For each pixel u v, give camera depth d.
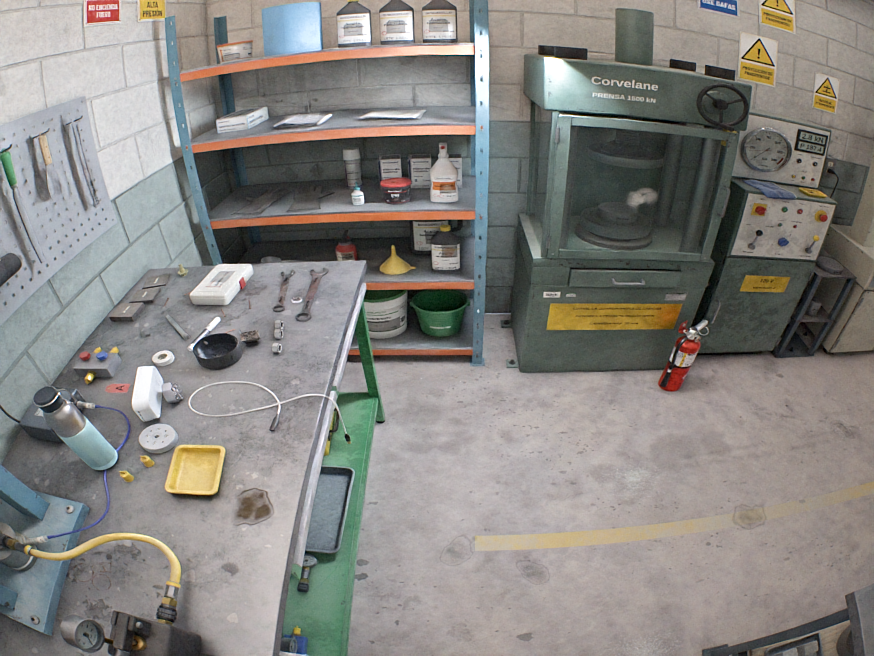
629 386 2.144
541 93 1.392
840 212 2.090
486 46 1.296
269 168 2.052
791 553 1.288
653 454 1.798
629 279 1.843
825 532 1.332
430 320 2.218
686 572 1.311
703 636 1.059
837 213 2.097
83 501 0.718
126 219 1.345
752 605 1.129
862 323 2.034
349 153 1.854
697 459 1.754
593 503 1.618
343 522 1.333
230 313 1.265
